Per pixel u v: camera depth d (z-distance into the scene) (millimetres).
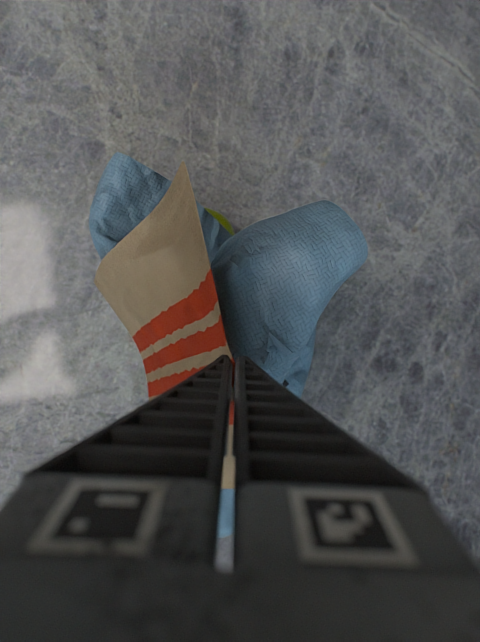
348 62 465
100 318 403
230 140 433
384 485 94
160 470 95
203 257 189
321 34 456
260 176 441
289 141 449
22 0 384
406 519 76
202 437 105
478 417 515
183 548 66
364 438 476
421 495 83
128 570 52
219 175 431
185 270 219
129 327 331
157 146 415
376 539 70
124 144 407
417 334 492
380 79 475
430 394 497
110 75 403
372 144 474
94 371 403
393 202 481
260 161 441
